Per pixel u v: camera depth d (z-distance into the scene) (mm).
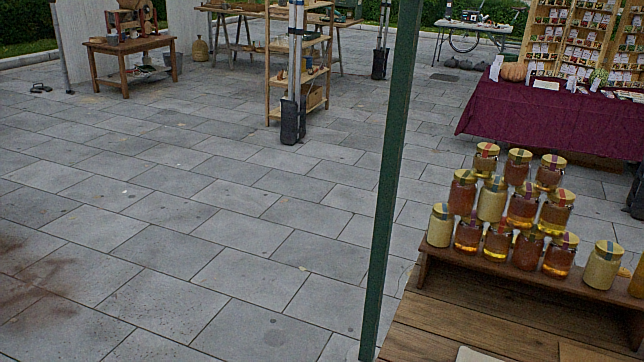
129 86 6161
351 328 2463
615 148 4110
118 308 2500
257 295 2652
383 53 6975
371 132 5112
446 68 8166
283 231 3257
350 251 3087
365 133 5075
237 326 2431
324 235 3241
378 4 11826
